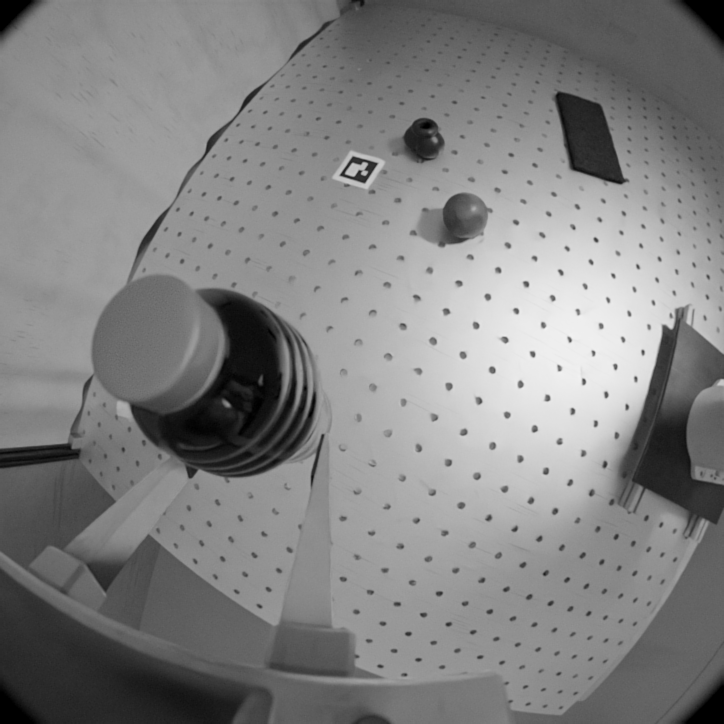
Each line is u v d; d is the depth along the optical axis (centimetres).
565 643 35.0
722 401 27.9
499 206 45.9
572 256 43.1
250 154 55.0
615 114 44.0
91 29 19.3
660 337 39.0
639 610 32.9
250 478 47.1
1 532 46.8
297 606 5.7
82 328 50.7
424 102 50.6
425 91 51.0
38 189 29.9
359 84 53.6
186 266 53.7
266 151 54.4
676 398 34.4
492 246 45.4
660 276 39.9
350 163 50.9
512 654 36.5
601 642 33.4
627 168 42.6
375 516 43.6
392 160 49.8
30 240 31.9
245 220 52.8
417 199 48.2
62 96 23.3
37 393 43.3
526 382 42.4
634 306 40.5
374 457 44.6
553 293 43.1
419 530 42.3
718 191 37.7
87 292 47.2
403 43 54.1
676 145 40.6
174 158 52.2
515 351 43.2
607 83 44.9
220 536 46.8
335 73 55.2
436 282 46.1
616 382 39.9
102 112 31.6
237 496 47.1
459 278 45.7
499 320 44.1
